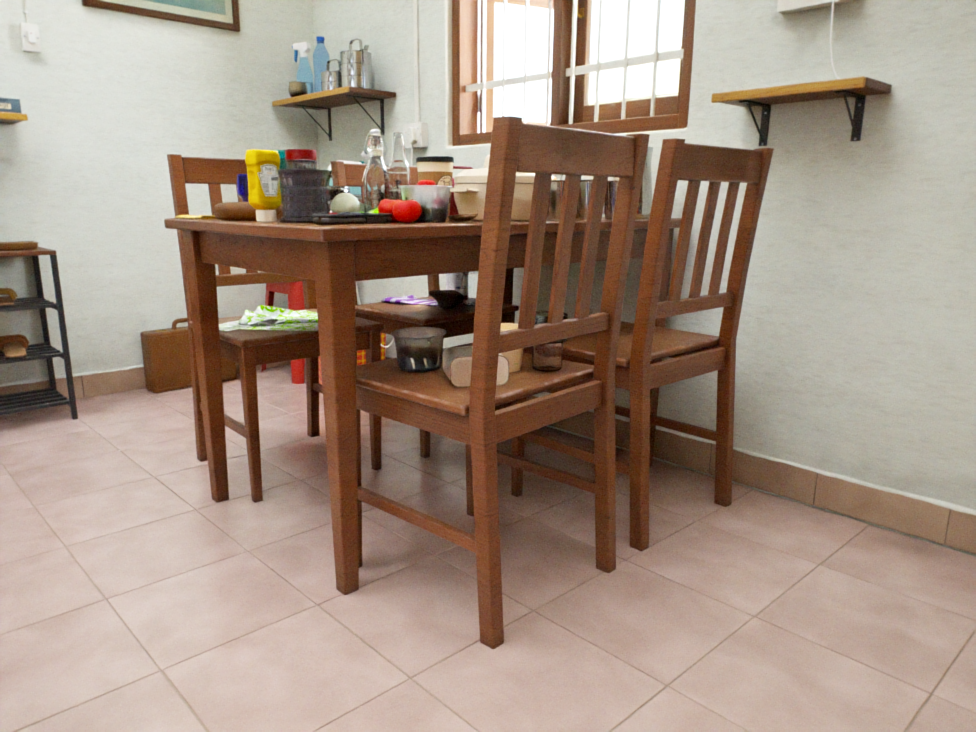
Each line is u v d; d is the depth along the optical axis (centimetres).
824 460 189.3
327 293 132.5
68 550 166.7
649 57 215.0
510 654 129.0
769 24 182.1
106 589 149.8
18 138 263.0
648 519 167.5
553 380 142.1
